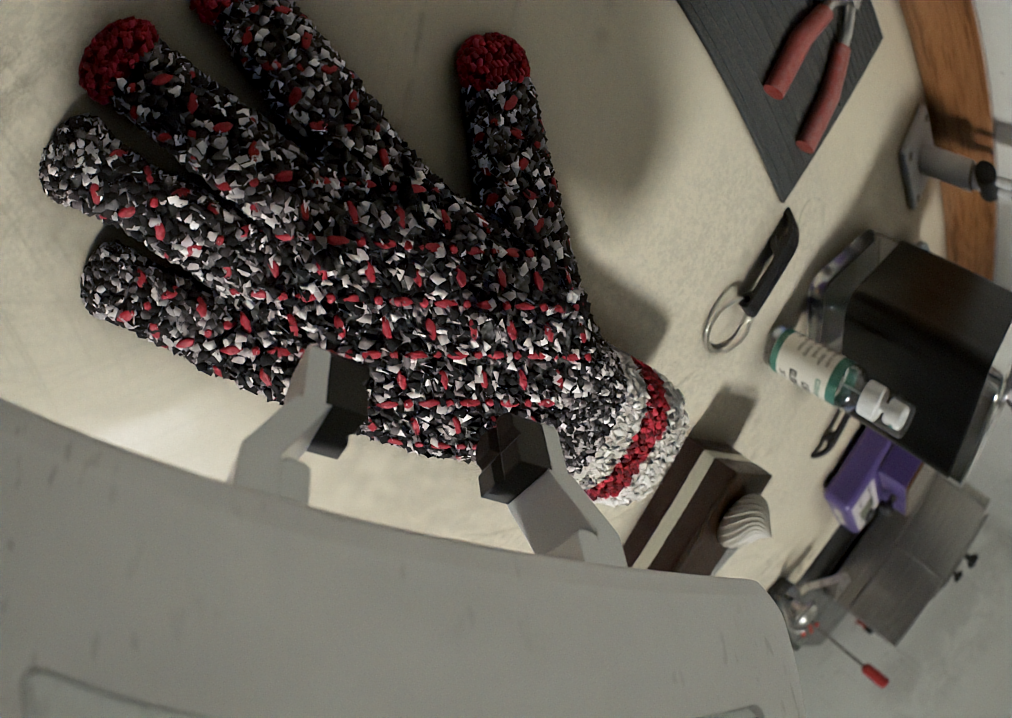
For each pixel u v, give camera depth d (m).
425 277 0.168
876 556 0.716
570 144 0.200
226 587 0.068
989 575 0.981
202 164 0.129
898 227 0.385
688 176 0.237
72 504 0.061
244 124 0.130
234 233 0.141
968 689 0.863
